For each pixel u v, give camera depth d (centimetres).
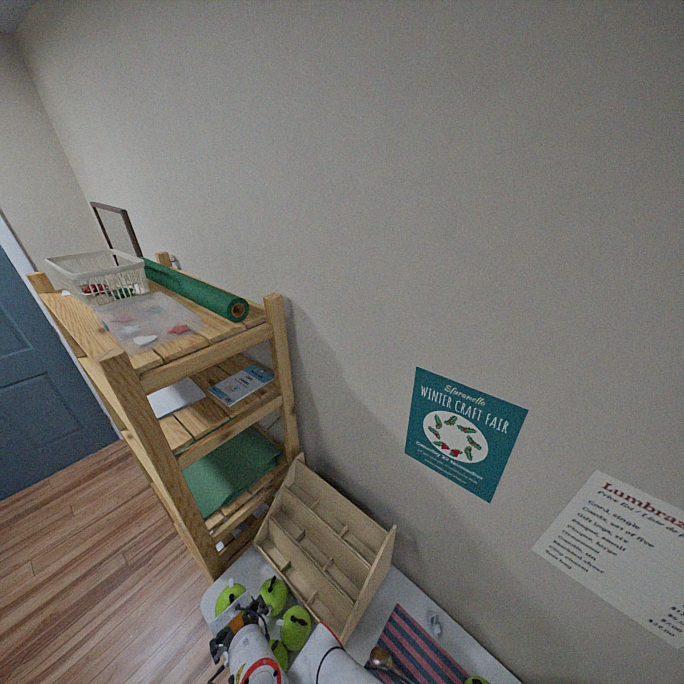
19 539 180.3
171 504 104.3
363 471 94.8
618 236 35.5
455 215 46.1
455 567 83.0
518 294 44.7
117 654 138.0
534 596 67.7
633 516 47.0
